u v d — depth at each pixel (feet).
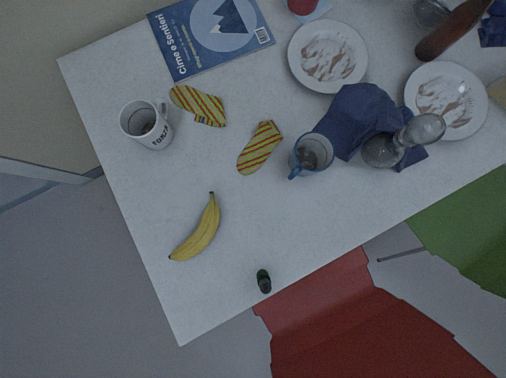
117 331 3.740
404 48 1.796
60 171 3.340
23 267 3.895
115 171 1.660
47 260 3.911
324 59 1.767
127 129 1.468
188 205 1.621
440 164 1.657
